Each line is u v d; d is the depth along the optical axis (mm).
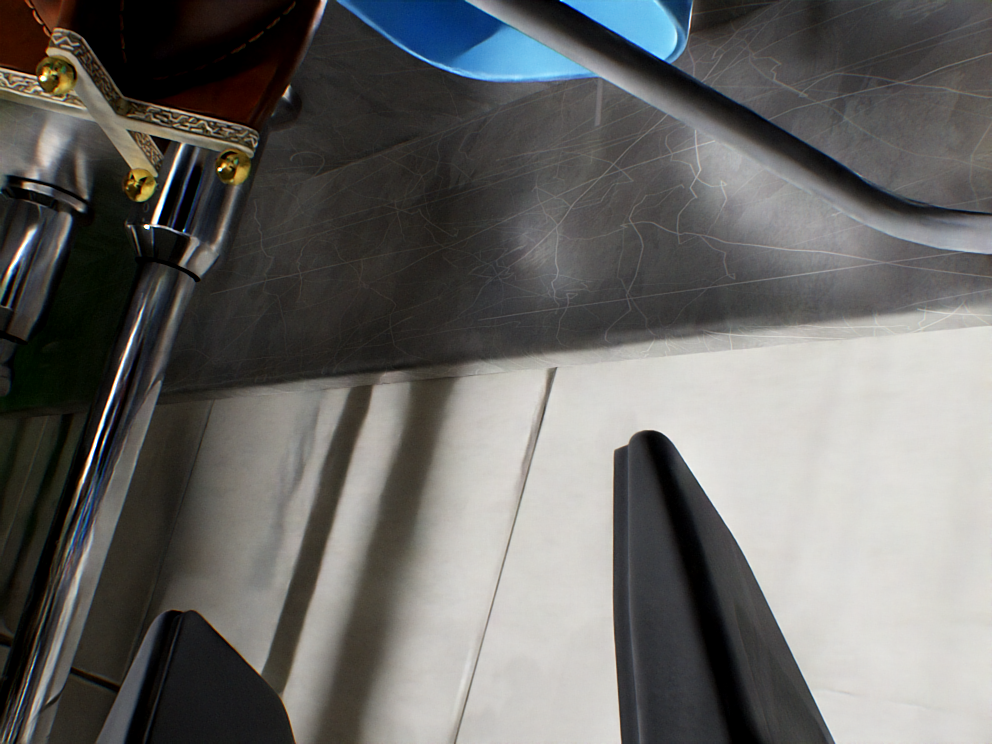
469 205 537
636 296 428
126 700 94
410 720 486
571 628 431
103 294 918
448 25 288
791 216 382
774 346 399
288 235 681
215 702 98
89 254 953
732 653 72
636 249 437
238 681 102
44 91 361
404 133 599
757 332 383
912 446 345
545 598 447
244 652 611
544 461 473
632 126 462
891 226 240
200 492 715
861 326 355
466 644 474
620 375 454
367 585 542
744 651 75
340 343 591
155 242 562
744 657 74
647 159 448
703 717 69
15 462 1033
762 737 68
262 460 664
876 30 379
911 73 362
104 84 347
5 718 529
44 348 998
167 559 721
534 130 516
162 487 762
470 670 469
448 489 517
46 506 931
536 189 500
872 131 367
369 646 526
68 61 327
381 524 549
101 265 946
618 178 459
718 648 72
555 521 456
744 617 81
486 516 490
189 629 99
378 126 600
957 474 331
